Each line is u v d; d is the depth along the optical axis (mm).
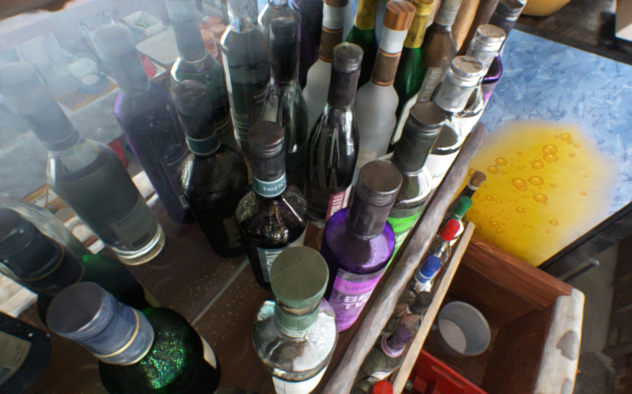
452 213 906
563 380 912
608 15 788
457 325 1419
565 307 1046
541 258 1161
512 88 840
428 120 281
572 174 904
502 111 893
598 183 883
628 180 838
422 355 1128
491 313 1398
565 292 1070
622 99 733
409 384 1091
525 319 1246
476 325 1317
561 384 906
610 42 709
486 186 1083
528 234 1122
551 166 921
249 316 487
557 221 1027
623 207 890
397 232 387
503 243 1211
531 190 1004
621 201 882
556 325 1023
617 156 814
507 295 1264
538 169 947
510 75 823
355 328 485
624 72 700
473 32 1407
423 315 952
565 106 803
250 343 465
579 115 799
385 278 534
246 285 514
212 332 471
